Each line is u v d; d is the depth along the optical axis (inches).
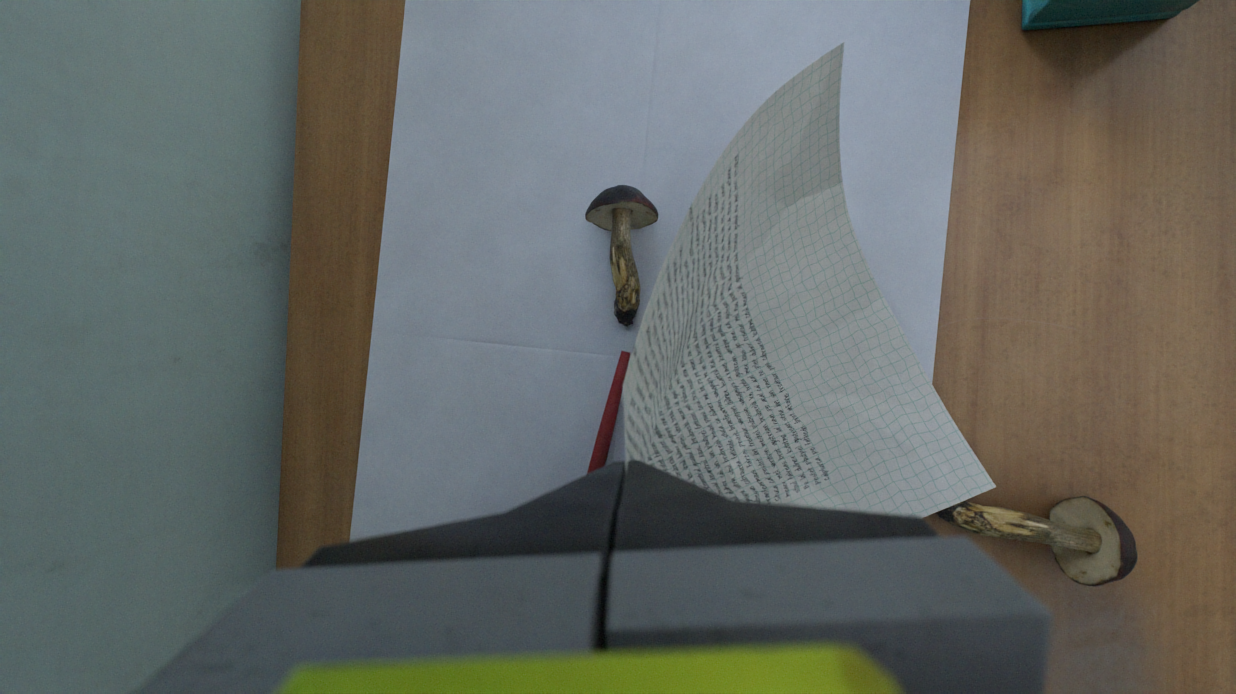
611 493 3.30
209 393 11.16
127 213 9.51
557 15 10.80
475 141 11.06
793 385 9.69
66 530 8.75
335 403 11.55
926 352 9.34
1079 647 8.83
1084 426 8.90
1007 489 9.08
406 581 2.06
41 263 8.33
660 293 5.78
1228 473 8.51
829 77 7.47
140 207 9.72
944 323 9.33
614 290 10.42
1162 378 8.71
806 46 9.87
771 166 7.80
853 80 9.70
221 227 11.32
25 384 8.18
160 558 10.26
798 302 9.48
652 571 2.00
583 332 10.52
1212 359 8.59
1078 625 8.84
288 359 11.79
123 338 9.50
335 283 11.63
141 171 9.73
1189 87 8.76
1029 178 9.15
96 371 9.10
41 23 8.27
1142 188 8.84
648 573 1.99
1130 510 8.74
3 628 8.02
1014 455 9.08
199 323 10.90
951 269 9.34
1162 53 8.84
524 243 10.80
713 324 9.13
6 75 7.88
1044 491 8.98
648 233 10.33
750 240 8.52
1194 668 8.53
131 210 9.58
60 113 8.52
